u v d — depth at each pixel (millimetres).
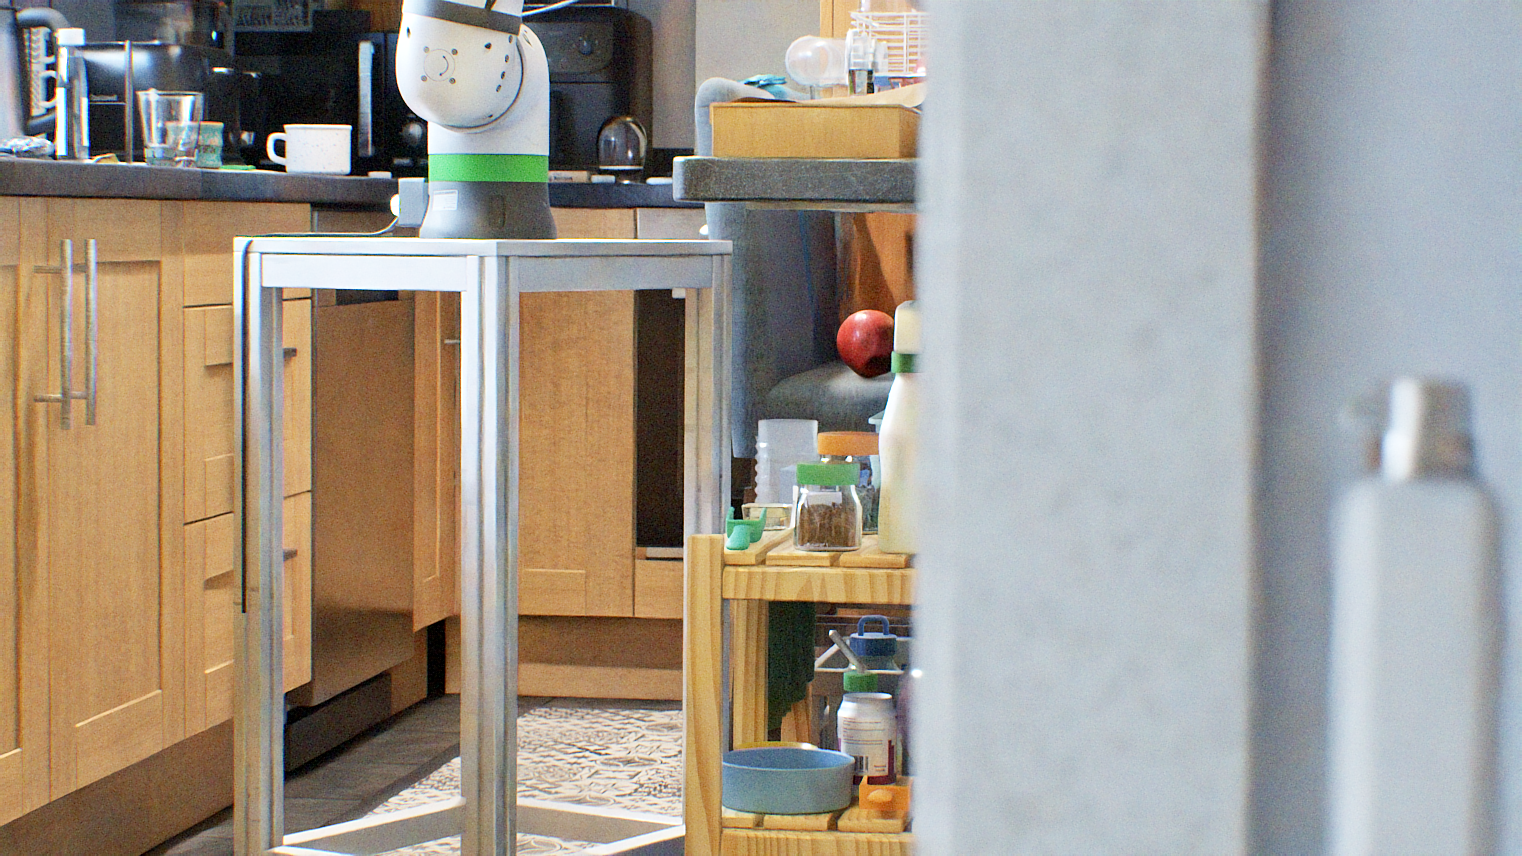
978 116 684
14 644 3895
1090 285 683
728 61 6448
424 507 5768
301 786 5047
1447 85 684
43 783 3982
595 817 4027
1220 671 684
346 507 5246
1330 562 693
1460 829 603
